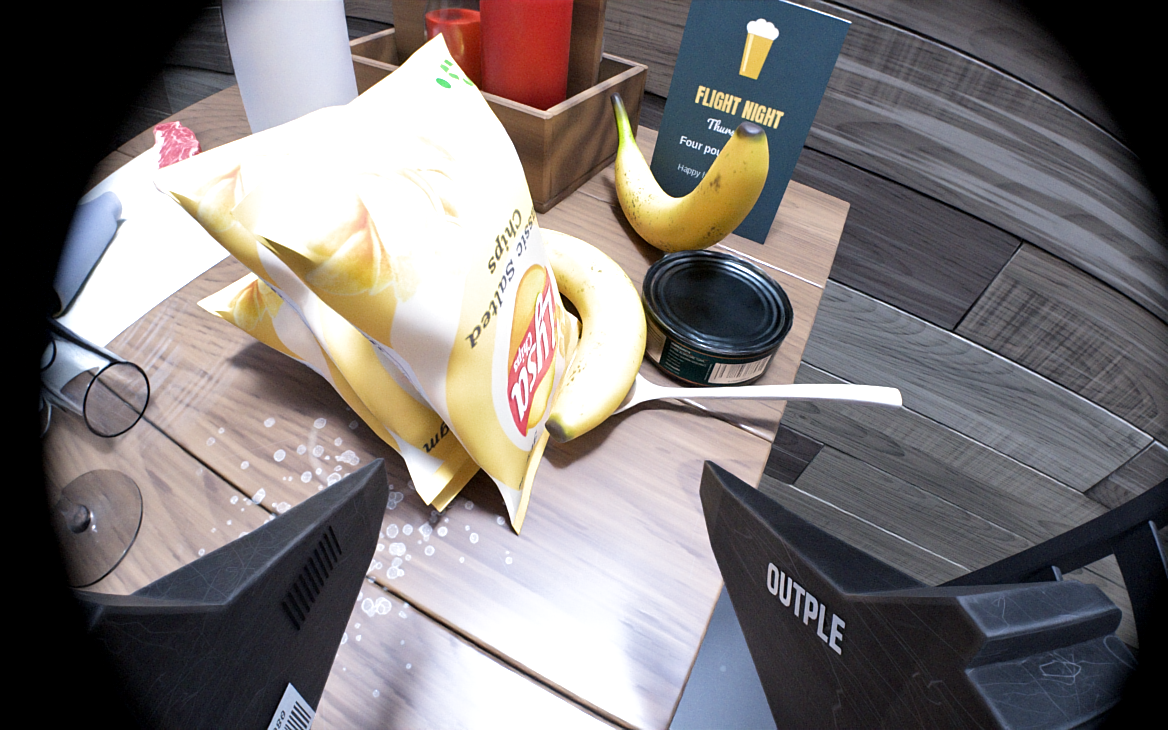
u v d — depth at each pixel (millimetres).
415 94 149
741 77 314
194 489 200
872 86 429
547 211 359
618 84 361
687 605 203
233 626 65
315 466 216
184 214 309
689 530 223
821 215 416
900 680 64
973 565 804
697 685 447
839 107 454
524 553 206
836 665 78
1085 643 56
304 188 115
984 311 524
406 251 129
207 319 257
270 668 74
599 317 244
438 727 164
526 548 208
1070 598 56
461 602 191
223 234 157
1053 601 55
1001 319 520
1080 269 447
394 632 180
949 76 393
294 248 111
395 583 191
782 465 844
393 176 131
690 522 225
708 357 254
